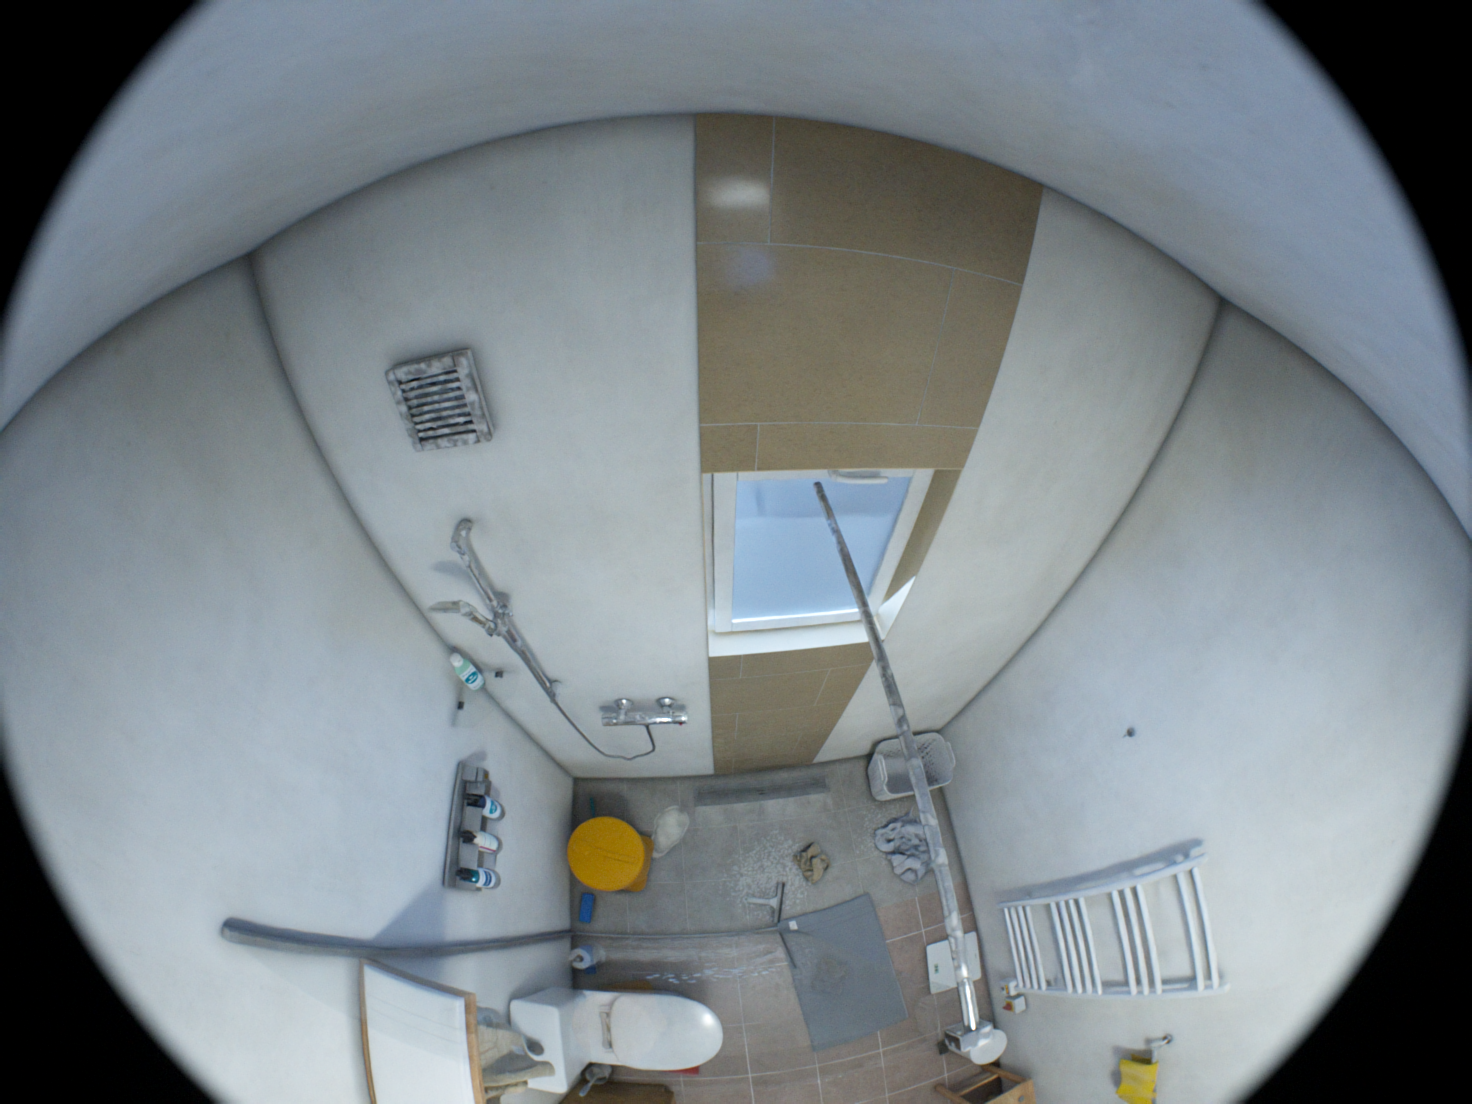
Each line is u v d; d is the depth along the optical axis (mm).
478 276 487
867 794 2093
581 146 385
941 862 352
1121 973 530
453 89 152
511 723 1494
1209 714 616
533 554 893
